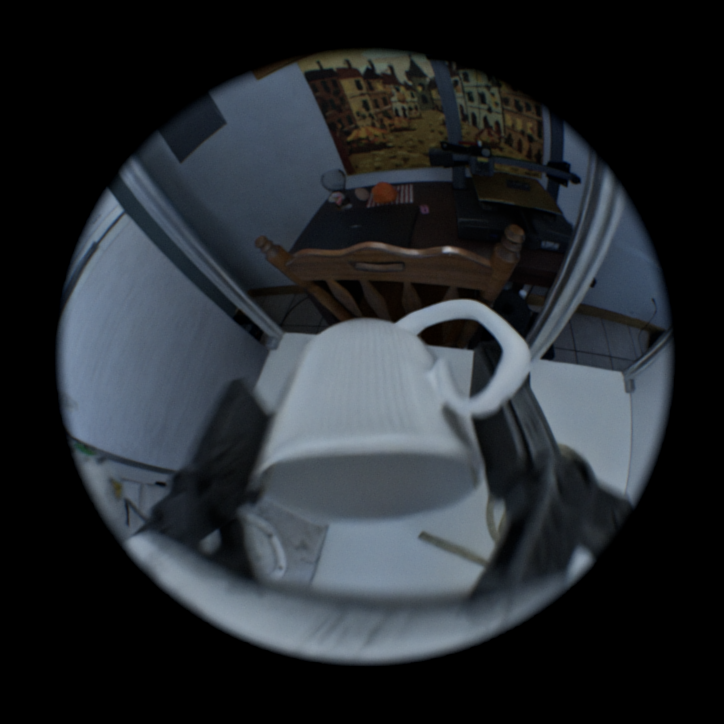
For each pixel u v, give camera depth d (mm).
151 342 534
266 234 1177
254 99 396
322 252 413
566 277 110
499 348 57
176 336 634
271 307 1707
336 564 230
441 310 78
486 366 55
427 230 549
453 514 231
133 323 458
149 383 532
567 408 238
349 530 253
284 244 1241
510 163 377
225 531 52
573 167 371
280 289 1672
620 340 830
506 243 261
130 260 403
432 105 400
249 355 1020
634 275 498
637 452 139
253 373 1048
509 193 409
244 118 482
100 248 273
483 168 396
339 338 87
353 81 349
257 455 74
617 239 476
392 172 726
